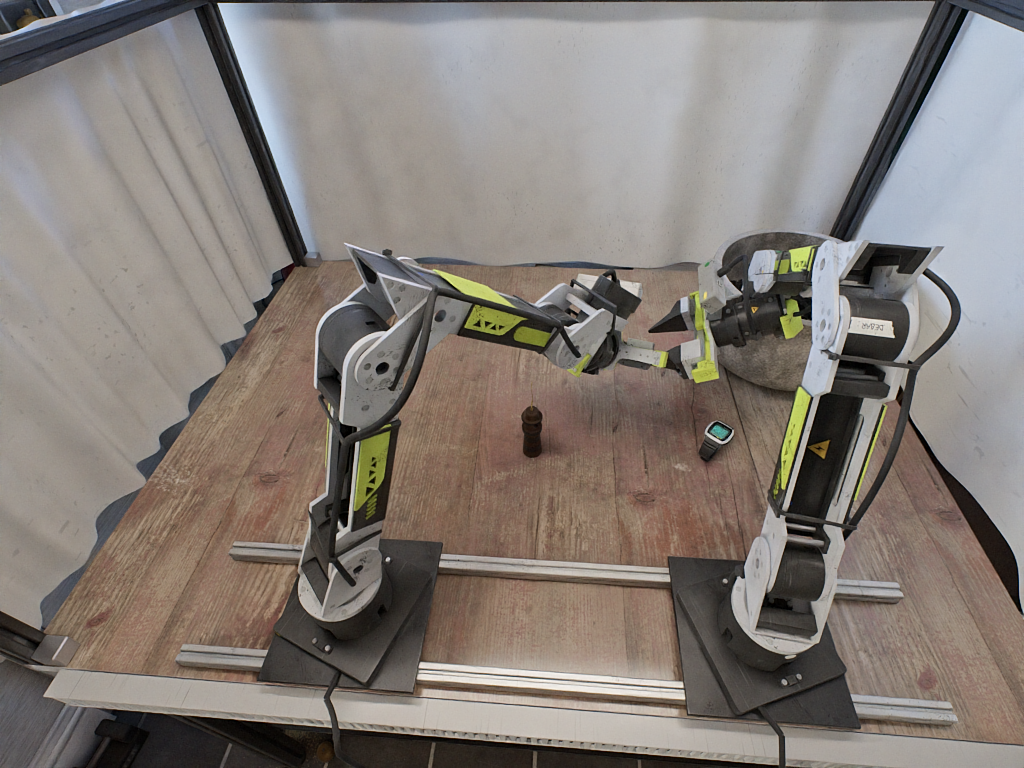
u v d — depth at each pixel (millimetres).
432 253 1271
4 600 629
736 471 824
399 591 655
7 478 628
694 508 778
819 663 590
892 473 817
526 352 1028
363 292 438
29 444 673
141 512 787
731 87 959
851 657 632
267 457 856
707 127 1009
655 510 777
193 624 670
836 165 1035
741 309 728
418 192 1158
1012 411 704
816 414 510
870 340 435
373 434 447
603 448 859
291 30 939
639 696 588
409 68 979
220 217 1018
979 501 777
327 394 441
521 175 1094
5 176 611
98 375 752
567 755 1299
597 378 974
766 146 1024
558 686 596
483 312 453
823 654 597
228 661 620
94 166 720
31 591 679
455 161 1094
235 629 665
